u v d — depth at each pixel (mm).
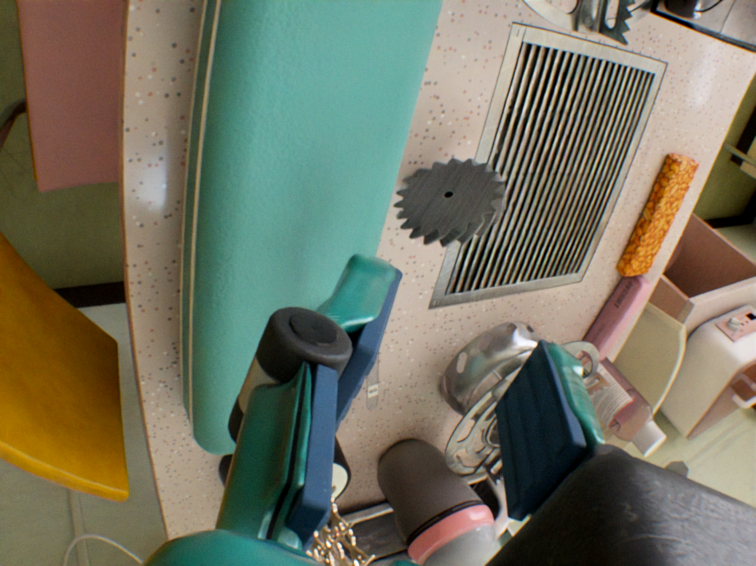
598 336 502
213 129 195
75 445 269
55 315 315
